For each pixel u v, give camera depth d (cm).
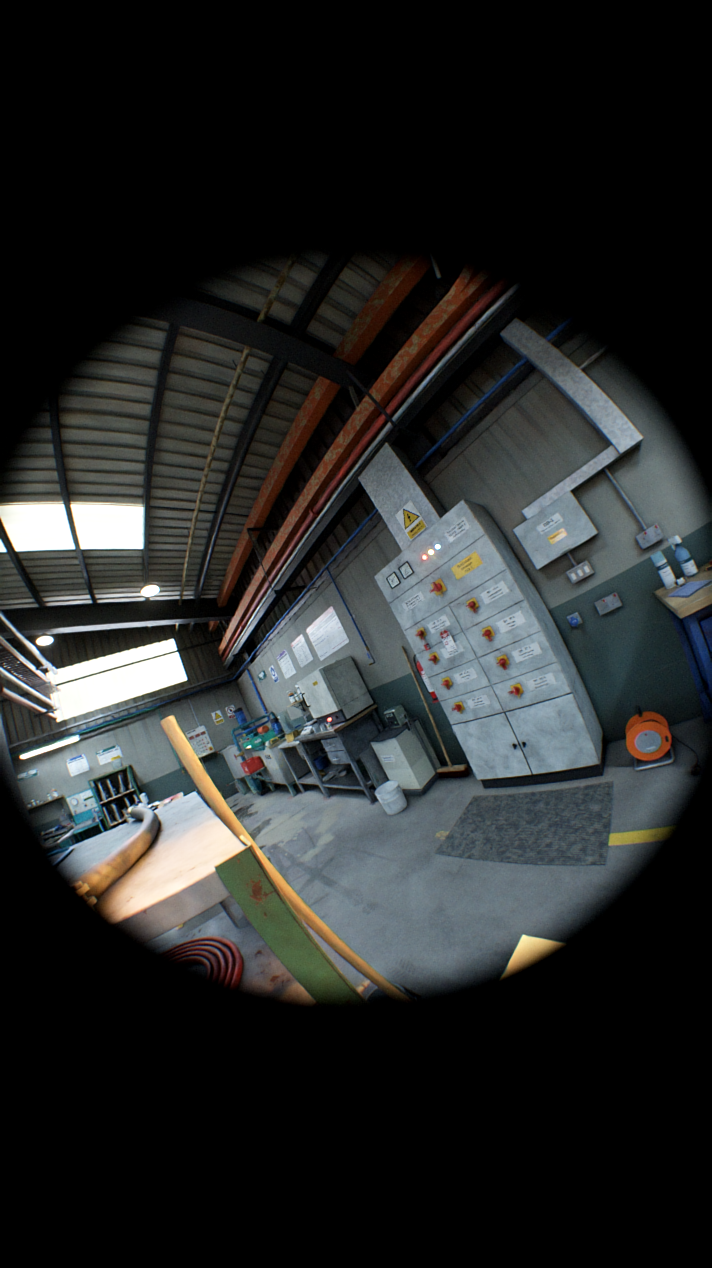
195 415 237.5
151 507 312.4
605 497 124.5
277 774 399.5
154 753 489.4
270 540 444.1
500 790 175.5
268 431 290.2
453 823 167.1
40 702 401.8
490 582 155.3
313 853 204.4
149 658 570.6
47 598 366.4
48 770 351.4
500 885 98.2
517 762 164.0
